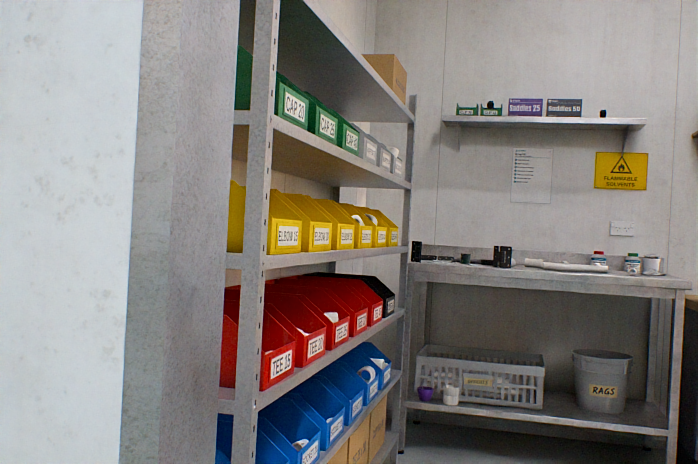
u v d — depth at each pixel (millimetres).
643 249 3737
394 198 4044
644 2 3751
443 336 3971
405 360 3382
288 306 1969
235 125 1410
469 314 3940
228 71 623
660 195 3721
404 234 3250
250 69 1489
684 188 3695
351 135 2099
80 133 557
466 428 3895
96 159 554
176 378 557
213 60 592
